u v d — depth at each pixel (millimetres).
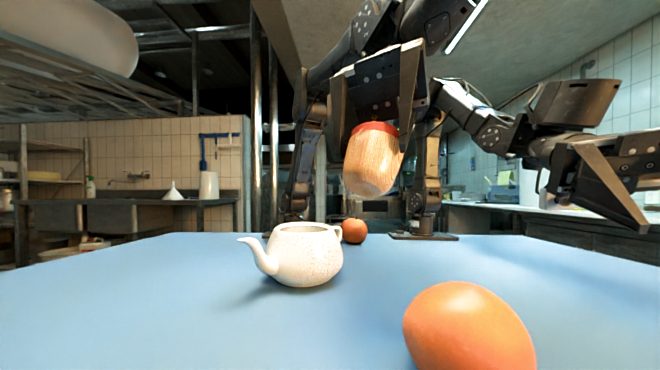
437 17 236
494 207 2015
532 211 1609
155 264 402
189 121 2388
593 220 1244
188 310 243
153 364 167
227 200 2097
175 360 170
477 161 3879
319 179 4960
